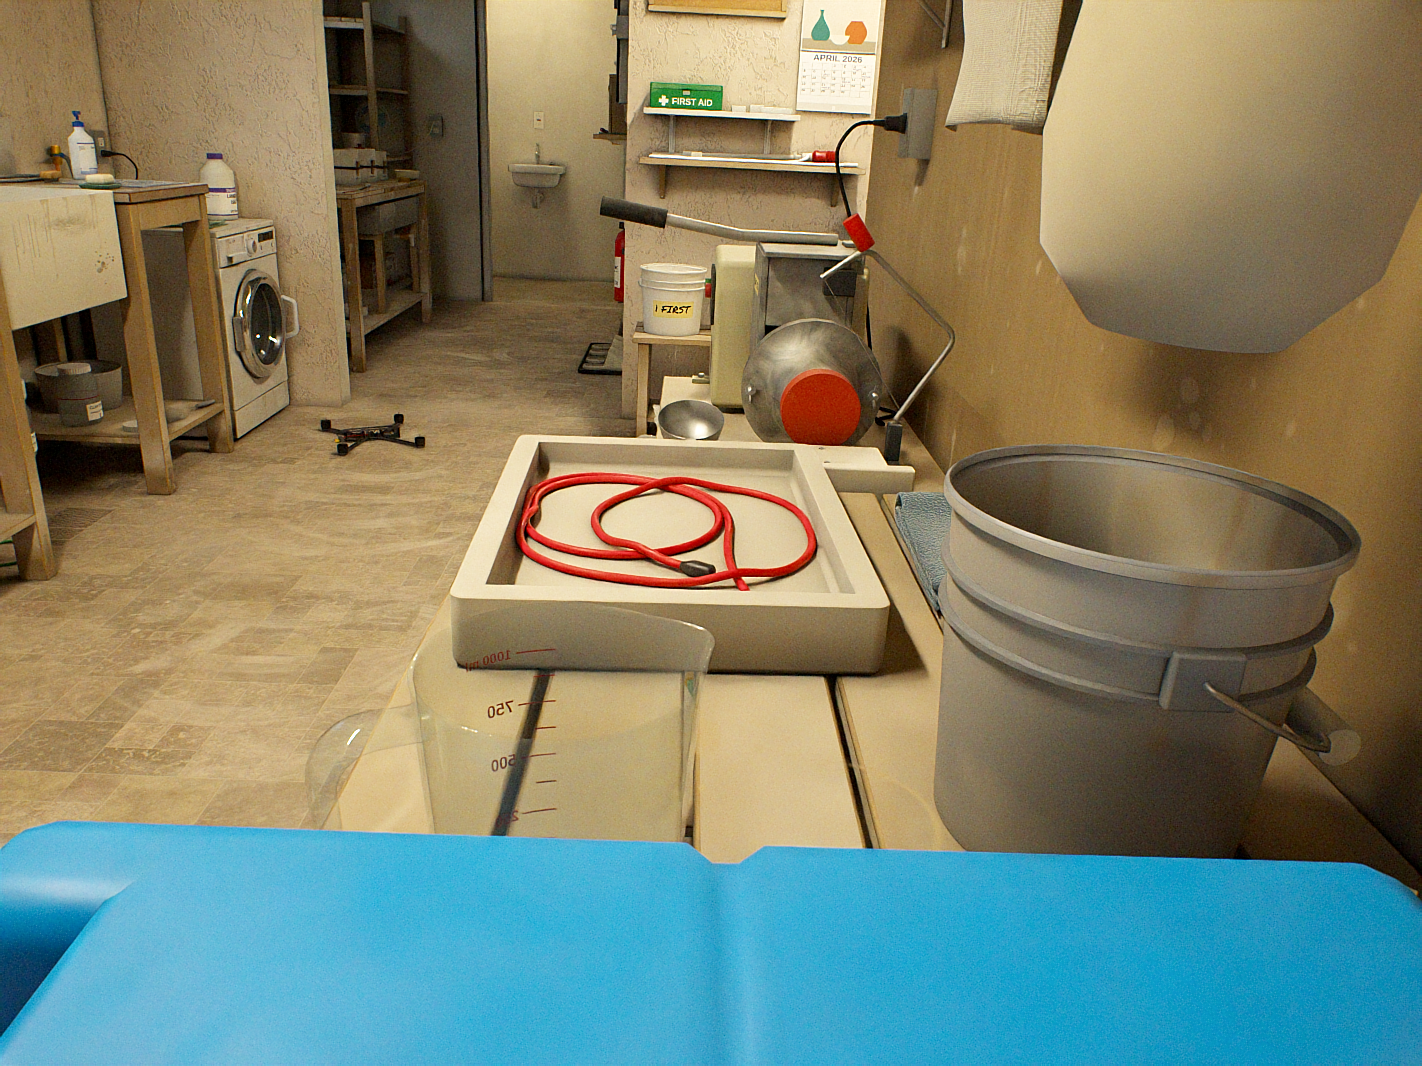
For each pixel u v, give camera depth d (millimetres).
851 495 1116
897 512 1031
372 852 309
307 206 4073
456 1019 253
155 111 3944
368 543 2991
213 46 3867
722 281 1788
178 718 2091
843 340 1443
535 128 7814
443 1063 241
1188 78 400
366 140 6694
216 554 2867
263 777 1920
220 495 3302
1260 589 442
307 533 3041
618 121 5646
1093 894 307
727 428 1784
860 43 3874
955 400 1610
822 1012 261
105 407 3478
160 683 2213
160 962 265
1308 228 401
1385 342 620
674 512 958
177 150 3995
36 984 287
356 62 6530
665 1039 251
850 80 3917
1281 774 648
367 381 4803
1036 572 478
